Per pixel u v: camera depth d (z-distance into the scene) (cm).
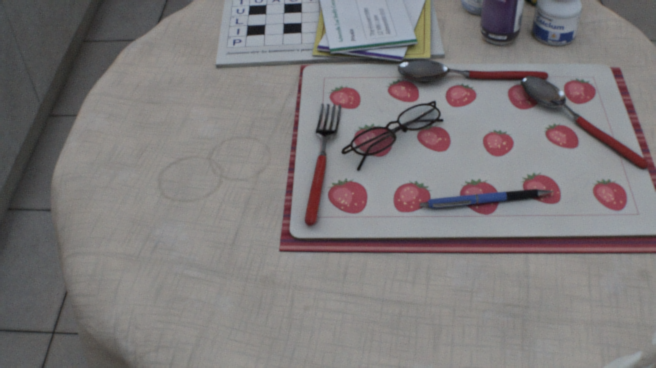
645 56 95.9
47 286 171.2
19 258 177.3
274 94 93.9
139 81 96.6
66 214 81.5
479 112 89.1
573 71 93.8
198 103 93.4
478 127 87.3
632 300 70.8
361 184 81.8
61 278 172.7
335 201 80.2
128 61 99.1
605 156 83.3
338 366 67.5
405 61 97.5
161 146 88.1
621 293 71.5
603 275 73.1
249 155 86.6
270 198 81.9
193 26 104.7
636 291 71.5
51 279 172.6
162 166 85.7
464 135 86.5
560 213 77.8
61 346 159.9
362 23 100.5
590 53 97.5
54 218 86.0
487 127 87.2
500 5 94.2
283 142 87.9
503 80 93.0
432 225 77.4
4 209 186.2
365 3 104.0
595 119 87.6
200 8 107.7
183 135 89.4
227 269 75.4
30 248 179.3
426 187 81.1
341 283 73.8
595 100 89.9
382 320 70.7
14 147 180.4
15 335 162.1
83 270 75.4
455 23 103.0
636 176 81.0
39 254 177.9
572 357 66.8
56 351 159.1
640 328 68.5
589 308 70.5
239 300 72.6
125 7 250.2
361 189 81.3
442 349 68.2
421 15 102.5
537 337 68.6
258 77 96.4
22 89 184.2
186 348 68.1
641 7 239.8
